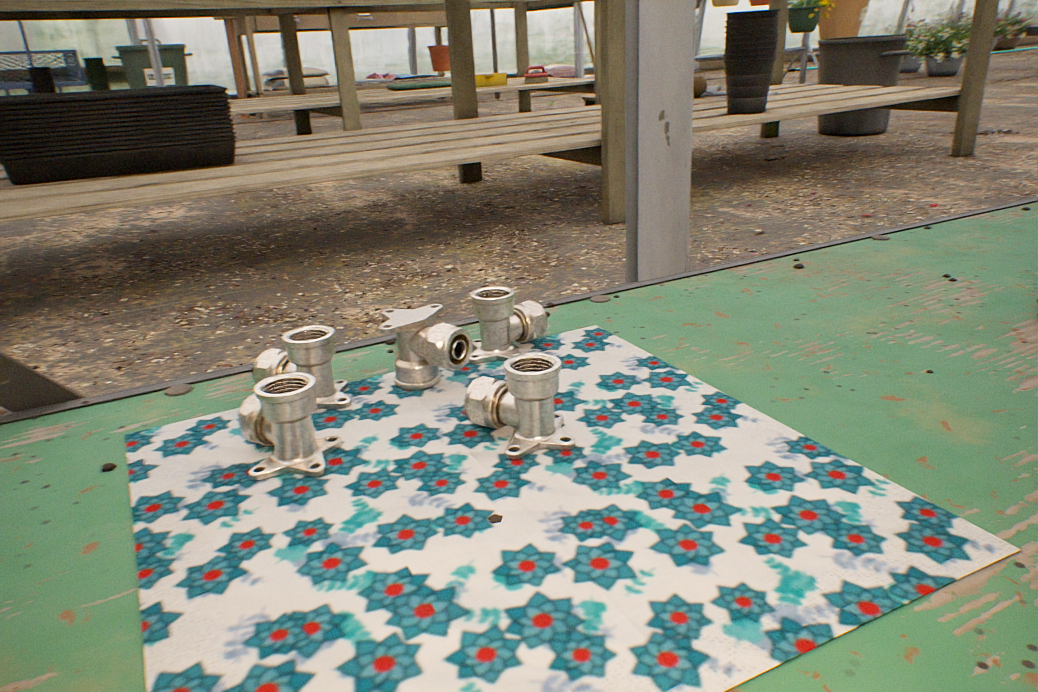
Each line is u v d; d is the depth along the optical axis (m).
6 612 0.278
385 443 0.375
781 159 3.292
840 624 0.250
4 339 1.651
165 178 1.977
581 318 0.528
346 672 0.241
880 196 2.522
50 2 3.450
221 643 0.255
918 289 0.548
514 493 0.329
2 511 0.339
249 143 2.618
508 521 0.310
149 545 0.308
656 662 0.238
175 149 2.088
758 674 0.232
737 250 2.017
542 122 2.857
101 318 1.752
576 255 2.052
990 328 0.475
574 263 1.982
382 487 0.338
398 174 3.443
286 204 2.911
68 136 1.969
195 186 1.843
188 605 0.274
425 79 6.972
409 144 2.424
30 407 0.436
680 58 0.845
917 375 0.419
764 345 0.468
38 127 1.938
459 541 0.299
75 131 1.970
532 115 3.065
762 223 2.272
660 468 0.342
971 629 0.247
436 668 0.240
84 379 1.427
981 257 0.610
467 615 0.261
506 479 0.339
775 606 0.258
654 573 0.276
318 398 0.413
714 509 0.311
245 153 2.384
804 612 0.255
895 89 3.226
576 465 0.347
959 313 0.501
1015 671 0.231
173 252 2.294
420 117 5.906
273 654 0.250
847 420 0.376
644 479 0.334
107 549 0.309
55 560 0.304
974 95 3.027
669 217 0.906
